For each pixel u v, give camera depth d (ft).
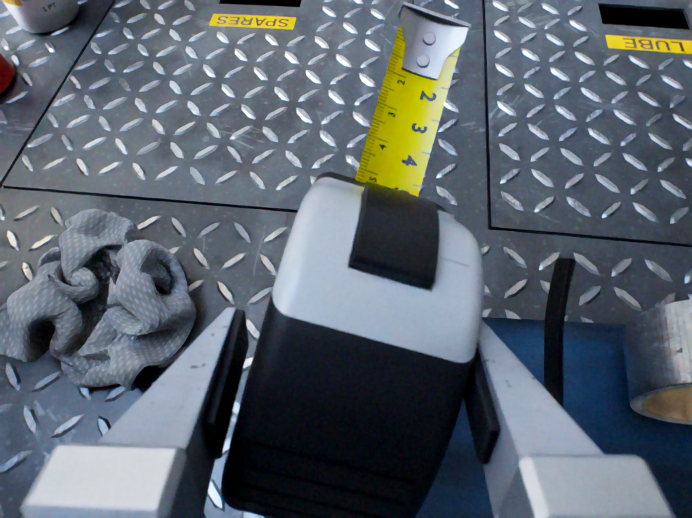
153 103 1.606
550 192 1.379
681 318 0.882
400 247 0.302
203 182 1.426
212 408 0.283
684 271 1.242
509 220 1.335
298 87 1.625
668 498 0.967
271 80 1.646
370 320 0.293
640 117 1.518
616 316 1.185
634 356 0.953
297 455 0.297
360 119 1.534
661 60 1.651
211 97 1.612
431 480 0.307
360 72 1.654
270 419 0.290
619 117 1.519
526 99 1.569
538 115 1.532
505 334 1.152
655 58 1.657
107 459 0.229
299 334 0.287
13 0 1.683
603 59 1.659
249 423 0.292
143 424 0.259
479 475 1.000
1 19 1.875
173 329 1.168
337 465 0.299
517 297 1.218
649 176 1.399
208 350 0.313
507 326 1.162
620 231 1.308
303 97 1.591
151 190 1.421
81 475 0.222
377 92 1.602
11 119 1.589
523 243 1.297
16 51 1.770
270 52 1.711
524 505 0.232
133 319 1.127
